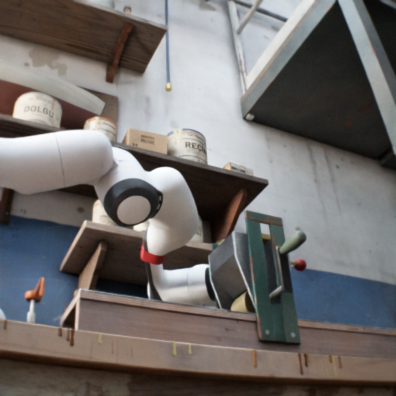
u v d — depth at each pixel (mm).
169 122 2211
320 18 1979
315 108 2391
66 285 1627
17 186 980
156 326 806
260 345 867
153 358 741
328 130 2521
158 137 1759
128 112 2141
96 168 1030
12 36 2078
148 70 2333
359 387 902
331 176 2488
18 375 673
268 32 2958
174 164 1712
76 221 1766
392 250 2397
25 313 1520
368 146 2634
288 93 2306
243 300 953
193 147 1811
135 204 1035
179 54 2491
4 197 1588
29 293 1371
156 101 2246
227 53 2665
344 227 2333
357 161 2650
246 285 937
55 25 2052
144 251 1260
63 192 1805
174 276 1355
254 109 2382
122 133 2066
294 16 2207
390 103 1528
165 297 1344
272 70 2258
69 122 1927
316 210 2312
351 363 887
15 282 1557
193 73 2457
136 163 1117
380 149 2658
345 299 2102
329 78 2238
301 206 2283
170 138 1848
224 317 865
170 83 2348
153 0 2650
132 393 729
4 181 959
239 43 2685
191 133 1845
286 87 2275
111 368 725
